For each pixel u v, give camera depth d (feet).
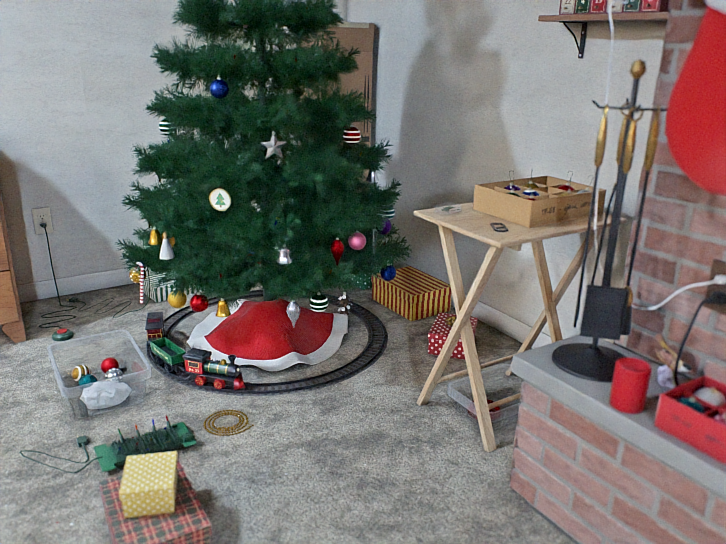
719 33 3.501
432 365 7.781
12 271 7.869
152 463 5.003
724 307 4.597
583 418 4.818
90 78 8.986
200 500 5.446
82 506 5.347
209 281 6.411
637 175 6.592
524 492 5.520
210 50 6.487
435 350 8.023
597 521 4.860
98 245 9.724
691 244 4.764
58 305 9.276
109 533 5.068
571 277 6.595
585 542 5.010
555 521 5.257
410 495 5.555
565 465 5.057
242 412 6.706
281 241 6.412
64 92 8.867
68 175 9.210
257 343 7.944
